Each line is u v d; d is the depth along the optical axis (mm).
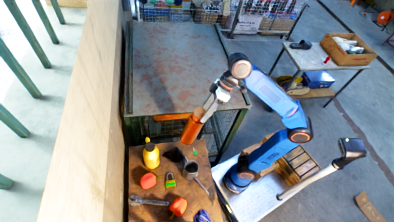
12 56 370
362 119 2855
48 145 394
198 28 1718
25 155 376
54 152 392
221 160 2130
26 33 430
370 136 2685
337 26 4529
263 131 2446
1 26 2790
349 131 2677
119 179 1017
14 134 396
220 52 1568
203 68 1424
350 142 899
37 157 378
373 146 2589
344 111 2894
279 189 1758
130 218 1009
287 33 3875
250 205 1638
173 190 1122
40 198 340
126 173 1253
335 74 3405
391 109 3093
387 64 3888
